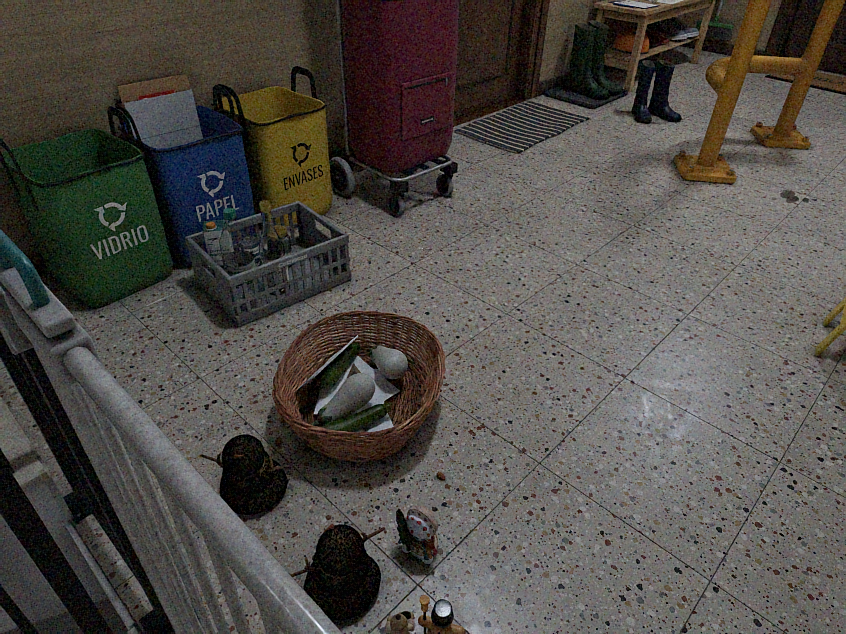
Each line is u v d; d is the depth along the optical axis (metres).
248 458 1.172
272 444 1.380
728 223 2.313
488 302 1.852
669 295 1.908
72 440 0.736
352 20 1.970
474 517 1.238
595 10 3.623
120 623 2.889
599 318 1.800
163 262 1.864
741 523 1.243
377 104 2.047
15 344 0.586
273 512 1.236
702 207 2.418
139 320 1.739
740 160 2.828
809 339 1.744
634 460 1.369
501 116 3.214
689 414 1.490
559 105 3.421
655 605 1.099
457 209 2.351
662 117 3.272
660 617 1.082
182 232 1.876
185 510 0.372
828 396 1.554
